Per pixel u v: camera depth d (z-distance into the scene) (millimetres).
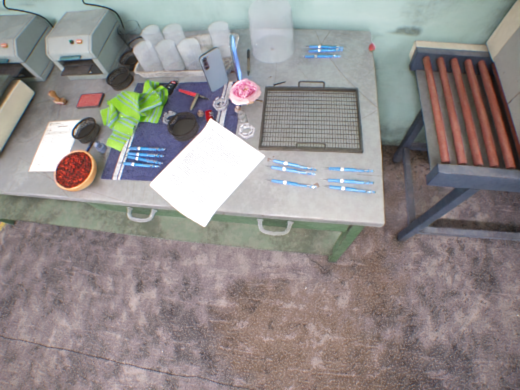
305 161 807
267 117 877
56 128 953
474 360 1219
